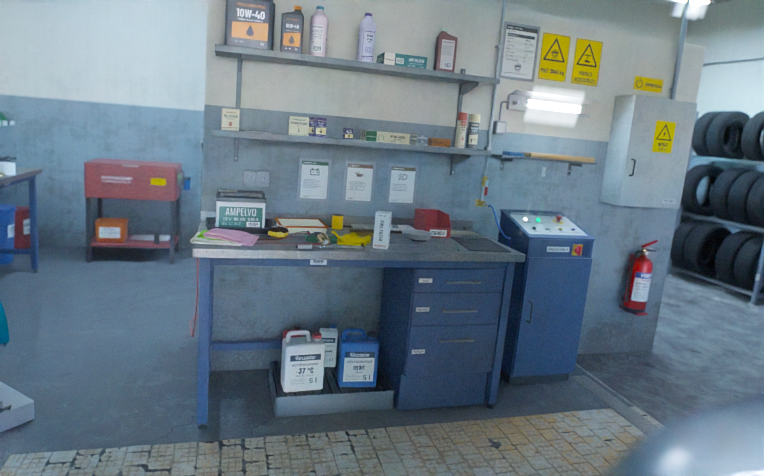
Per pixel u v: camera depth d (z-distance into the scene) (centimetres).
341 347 268.8
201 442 233.8
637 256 369.8
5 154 509.3
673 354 386.4
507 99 319.2
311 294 309.1
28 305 373.0
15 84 500.6
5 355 296.2
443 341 265.0
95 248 541.6
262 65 277.8
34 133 512.9
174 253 513.8
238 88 275.4
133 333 342.4
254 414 260.3
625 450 255.6
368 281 317.4
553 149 335.1
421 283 260.1
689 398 316.3
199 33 537.0
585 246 310.1
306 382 264.7
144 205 553.6
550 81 325.6
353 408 270.2
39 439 224.5
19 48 495.9
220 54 261.0
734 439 51.9
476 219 329.4
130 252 538.3
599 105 338.4
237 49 249.7
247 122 281.2
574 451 251.2
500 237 330.4
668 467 48.8
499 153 325.2
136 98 532.3
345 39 287.0
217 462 220.9
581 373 340.3
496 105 318.7
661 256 375.9
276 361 296.4
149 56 528.3
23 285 412.9
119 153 537.5
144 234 544.8
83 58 512.4
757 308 528.2
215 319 296.4
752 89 602.0
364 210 308.3
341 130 295.8
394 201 311.9
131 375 287.4
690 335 430.1
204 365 237.7
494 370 281.4
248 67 276.1
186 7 529.0
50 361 294.4
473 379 285.2
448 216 297.6
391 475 222.6
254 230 261.0
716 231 597.2
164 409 257.2
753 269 534.1
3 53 493.0
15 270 447.9
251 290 298.9
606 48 332.0
